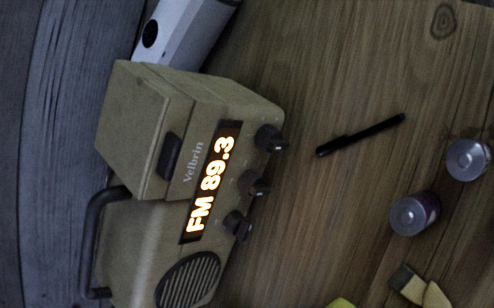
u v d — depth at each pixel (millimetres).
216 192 400
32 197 528
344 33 405
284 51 452
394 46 370
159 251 377
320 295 416
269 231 461
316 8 426
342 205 403
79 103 556
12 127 472
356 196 394
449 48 336
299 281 434
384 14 376
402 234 303
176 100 312
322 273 415
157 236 367
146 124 320
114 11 550
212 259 450
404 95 364
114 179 404
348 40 402
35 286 562
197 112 333
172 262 402
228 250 475
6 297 512
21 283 544
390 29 373
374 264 378
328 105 416
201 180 375
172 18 442
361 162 392
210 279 470
